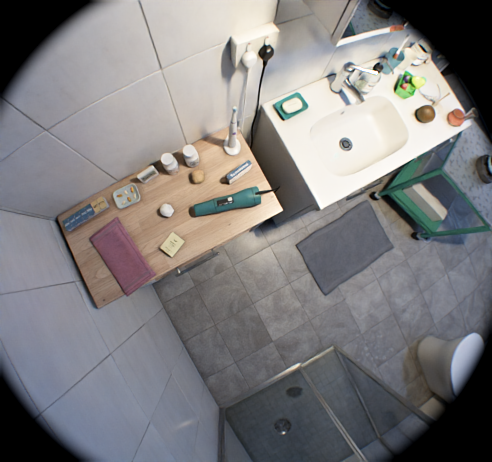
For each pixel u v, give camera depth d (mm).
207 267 1667
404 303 1711
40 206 749
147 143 764
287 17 523
